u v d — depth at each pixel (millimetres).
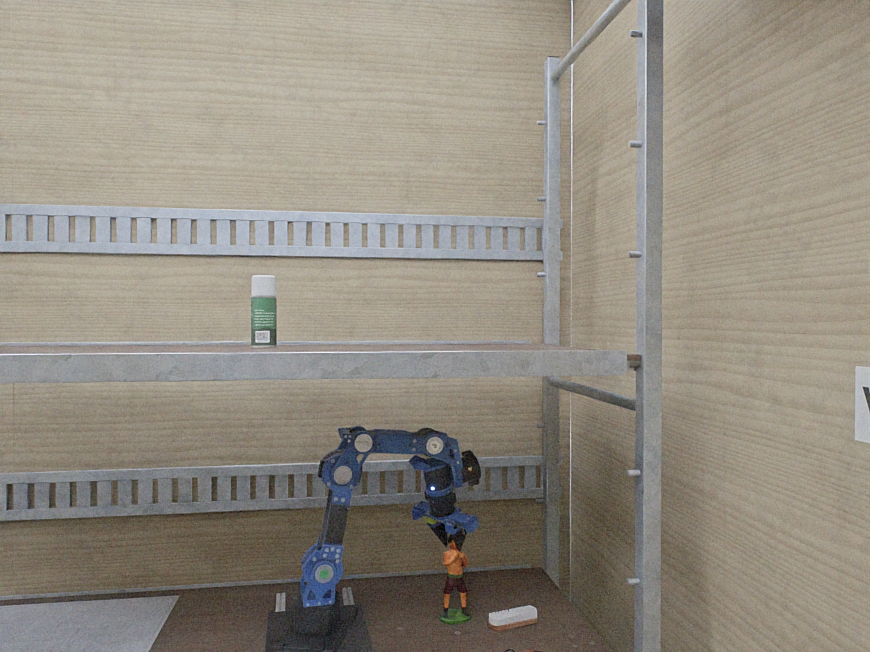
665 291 1346
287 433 1759
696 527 1232
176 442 1715
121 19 1682
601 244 1668
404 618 1402
